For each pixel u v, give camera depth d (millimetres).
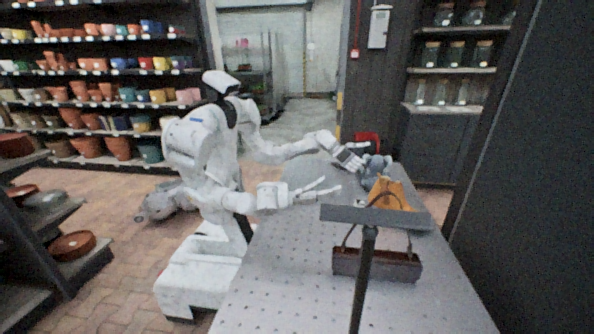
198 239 1437
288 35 7562
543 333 733
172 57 2438
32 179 3006
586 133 642
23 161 1241
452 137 2301
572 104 685
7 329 1192
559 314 686
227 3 7116
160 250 1863
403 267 726
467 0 2162
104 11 2580
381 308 687
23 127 3182
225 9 7518
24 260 1395
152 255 1817
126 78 3005
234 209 856
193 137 754
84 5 2512
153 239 1977
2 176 1169
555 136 732
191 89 2845
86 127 3187
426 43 2213
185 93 2573
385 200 1021
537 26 823
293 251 892
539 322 748
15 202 1436
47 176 3077
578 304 637
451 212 1382
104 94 2720
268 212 815
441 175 2496
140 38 2419
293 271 809
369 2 2286
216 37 2781
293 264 836
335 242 931
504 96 970
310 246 914
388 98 2655
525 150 843
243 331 635
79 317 1390
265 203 770
